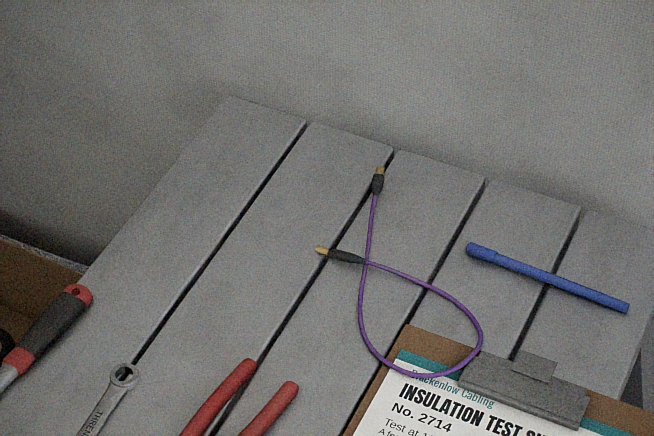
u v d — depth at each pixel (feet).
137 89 4.830
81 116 5.110
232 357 3.574
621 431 3.376
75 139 5.218
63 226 5.579
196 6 4.415
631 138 3.951
